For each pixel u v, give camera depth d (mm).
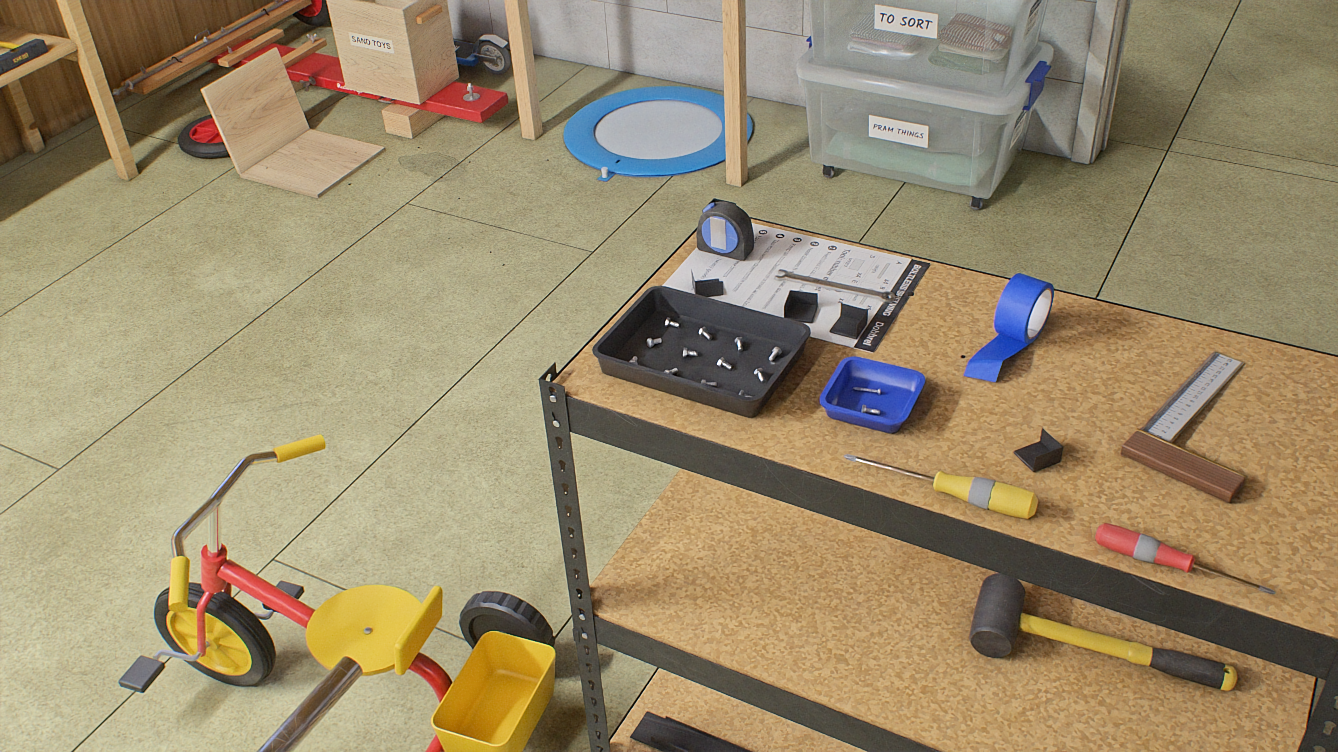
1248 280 3091
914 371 1467
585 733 2153
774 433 1432
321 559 2498
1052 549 1276
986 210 3394
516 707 2068
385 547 2516
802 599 1732
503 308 3139
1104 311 1583
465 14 4339
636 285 3192
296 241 3428
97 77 3545
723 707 2025
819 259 1701
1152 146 3622
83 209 3613
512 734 1928
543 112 3957
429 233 3429
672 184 3575
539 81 4130
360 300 3194
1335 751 1245
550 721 2175
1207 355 1506
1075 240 3262
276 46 4169
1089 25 3352
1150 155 3583
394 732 2172
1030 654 1642
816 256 1707
